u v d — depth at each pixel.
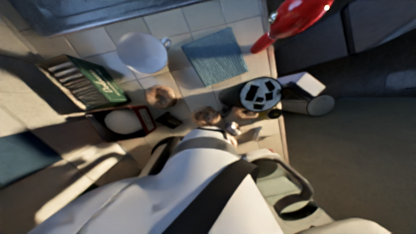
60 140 0.189
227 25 0.225
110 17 0.199
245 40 0.239
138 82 0.247
